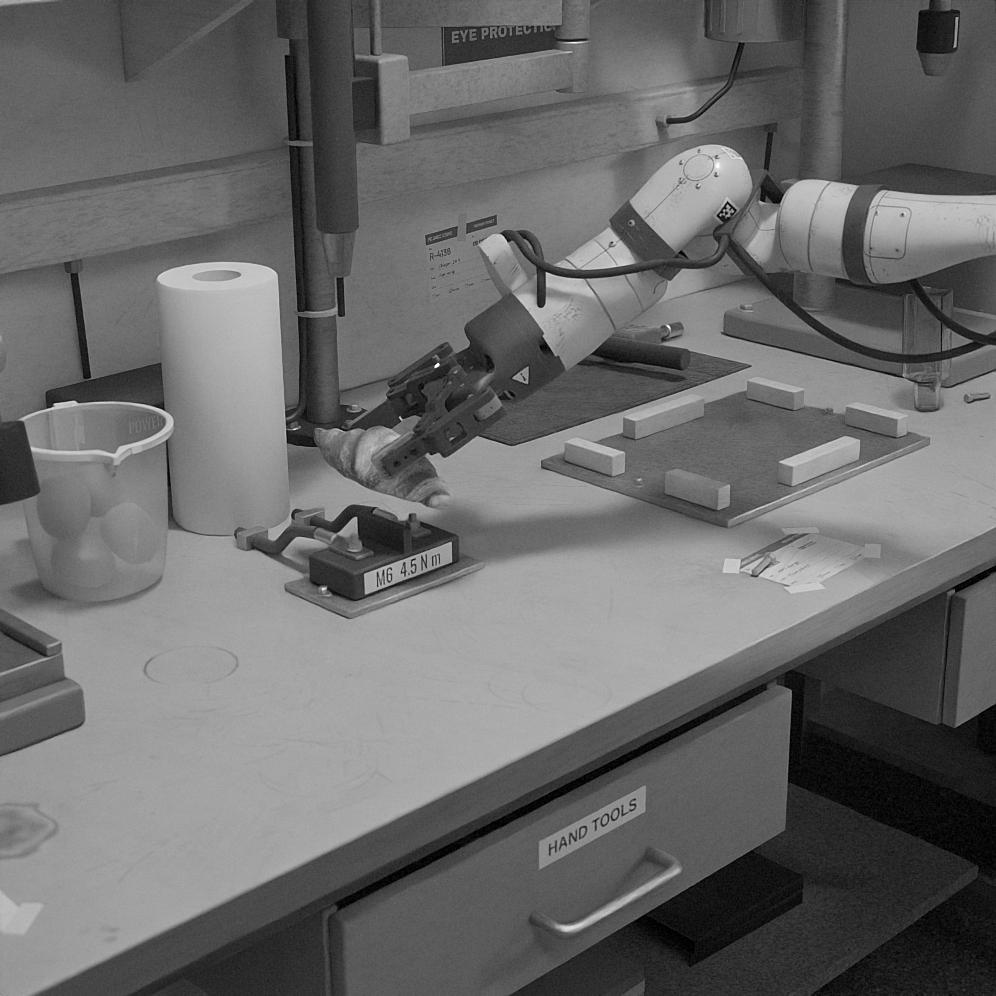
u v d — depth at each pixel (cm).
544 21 167.7
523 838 126.7
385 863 113.1
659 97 211.2
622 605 141.9
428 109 156.4
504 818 148.1
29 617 140.8
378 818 112.7
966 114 218.9
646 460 170.3
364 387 194.8
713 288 232.4
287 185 176.9
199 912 103.5
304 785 116.5
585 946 134.9
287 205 177.5
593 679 130.1
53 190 161.6
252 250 181.1
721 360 202.0
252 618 140.3
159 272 174.1
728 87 208.4
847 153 232.2
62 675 123.7
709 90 216.8
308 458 174.1
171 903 104.2
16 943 100.7
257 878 106.5
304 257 174.3
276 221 182.3
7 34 157.4
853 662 172.6
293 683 129.9
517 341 141.6
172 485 157.4
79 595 144.6
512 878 126.9
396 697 127.8
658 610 141.0
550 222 209.5
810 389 192.8
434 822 115.4
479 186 200.4
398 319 196.8
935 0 190.7
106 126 166.3
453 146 190.6
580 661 132.8
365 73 151.3
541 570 148.5
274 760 119.6
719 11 205.2
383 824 112.2
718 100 218.3
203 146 174.1
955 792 294.5
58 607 142.5
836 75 202.0
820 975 215.8
